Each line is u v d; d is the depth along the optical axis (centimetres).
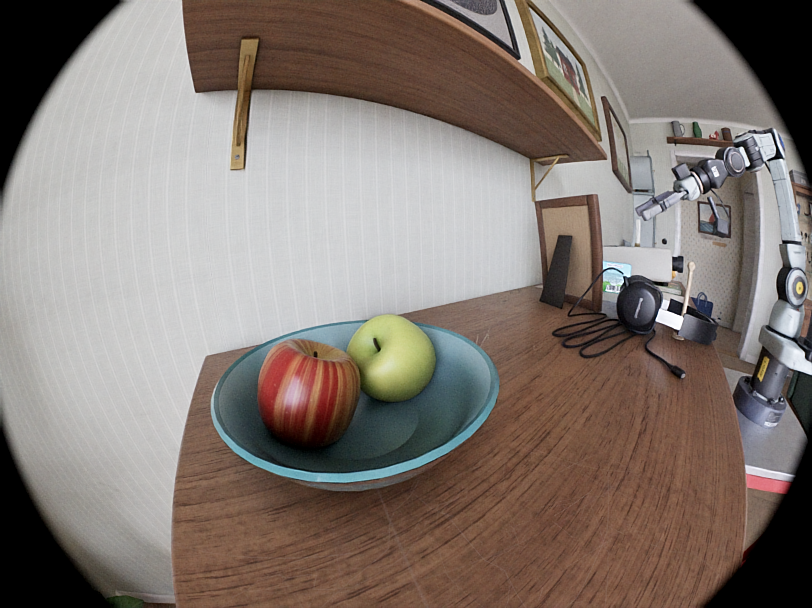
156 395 22.2
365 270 37.1
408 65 21.5
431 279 44.6
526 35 46.7
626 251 60.6
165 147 17.3
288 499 9.2
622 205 134.0
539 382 18.7
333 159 30.4
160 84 13.1
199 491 8.2
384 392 14.2
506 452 12.1
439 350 18.3
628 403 13.8
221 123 20.6
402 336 14.4
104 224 14.7
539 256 65.2
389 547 7.3
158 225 19.7
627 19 40.6
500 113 33.1
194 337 25.0
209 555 5.0
